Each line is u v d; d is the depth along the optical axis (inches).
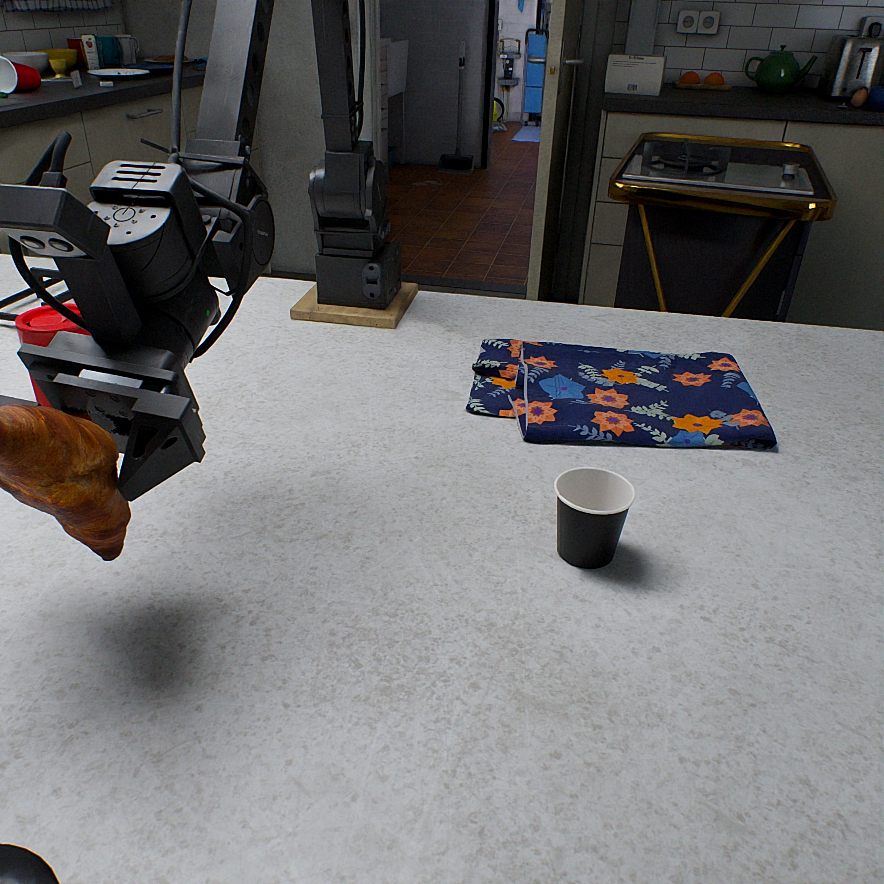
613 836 15.94
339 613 21.39
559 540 23.48
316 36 32.56
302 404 31.99
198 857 15.33
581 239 131.40
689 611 21.83
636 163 77.54
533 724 18.32
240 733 17.89
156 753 17.37
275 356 36.04
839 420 32.00
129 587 22.09
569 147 124.02
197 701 18.65
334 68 33.30
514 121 322.07
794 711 18.86
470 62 221.16
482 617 21.40
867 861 15.62
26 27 107.95
